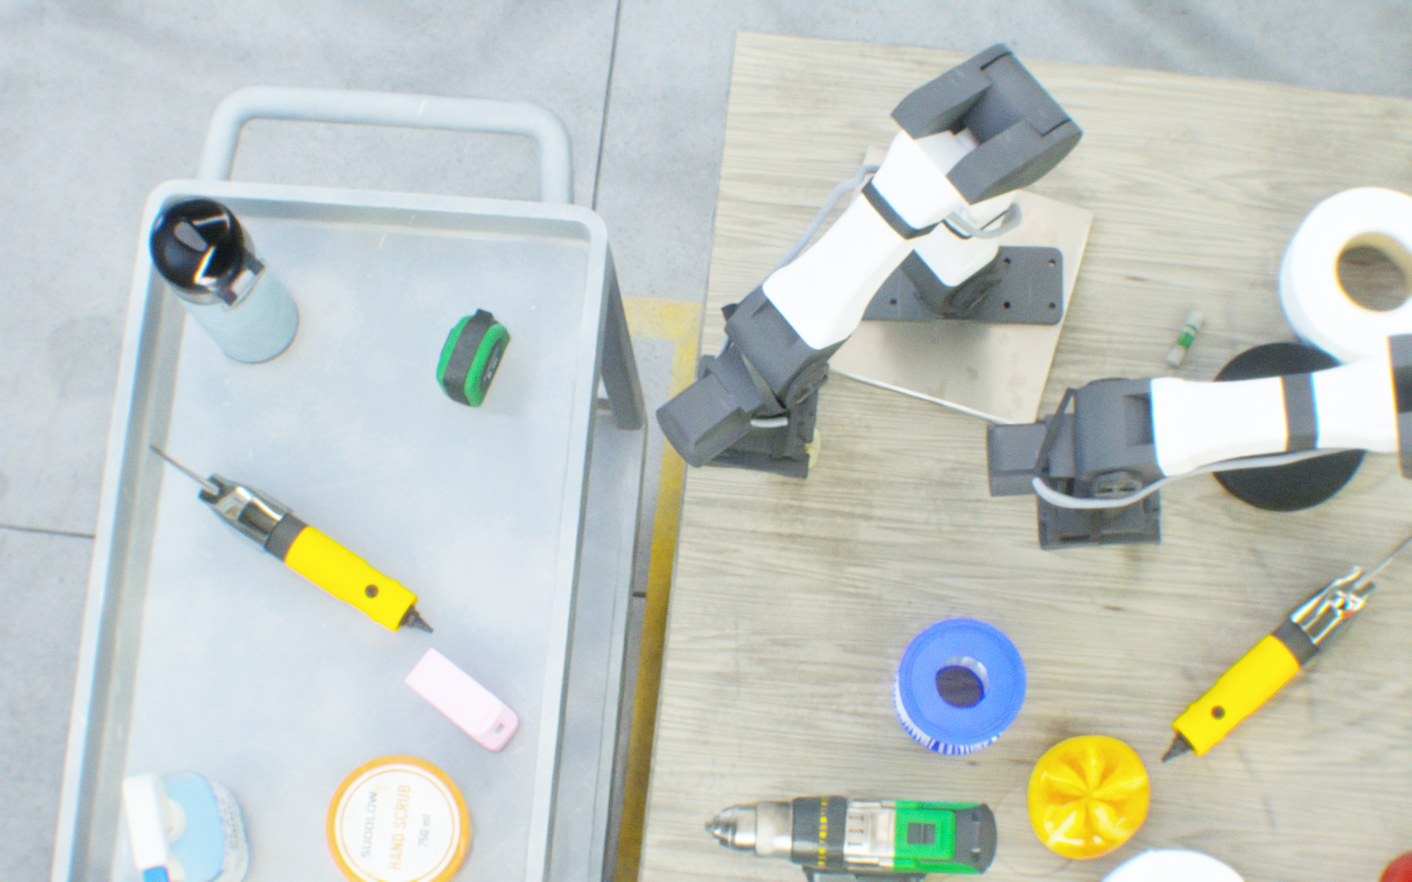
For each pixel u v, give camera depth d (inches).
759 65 86.16
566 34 120.43
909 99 67.04
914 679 77.83
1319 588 79.64
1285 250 84.01
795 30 120.11
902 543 82.05
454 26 120.73
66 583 114.80
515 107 84.44
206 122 119.98
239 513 81.44
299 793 81.35
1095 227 84.40
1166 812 79.69
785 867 79.68
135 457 83.57
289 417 84.37
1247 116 85.20
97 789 81.45
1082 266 84.09
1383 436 67.70
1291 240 84.09
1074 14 119.90
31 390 117.07
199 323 85.26
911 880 77.89
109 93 120.53
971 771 80.22
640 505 109.03
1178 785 79.88
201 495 82.11
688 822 80.12
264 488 83.81
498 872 80.55
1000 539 81.98
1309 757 79.94
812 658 81.25
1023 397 82.50
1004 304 83.17
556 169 84.16
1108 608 81.32
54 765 112.79
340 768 81.51
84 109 120.38
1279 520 81.82
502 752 81.47
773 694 81.02
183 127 119.96
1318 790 79.67
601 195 118.42
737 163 85.33
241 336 80.94
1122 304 83.74
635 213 118.16
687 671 81.28
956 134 70.38
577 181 118.63
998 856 79.54
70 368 117.26
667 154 118.81
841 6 120.34
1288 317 83.25
